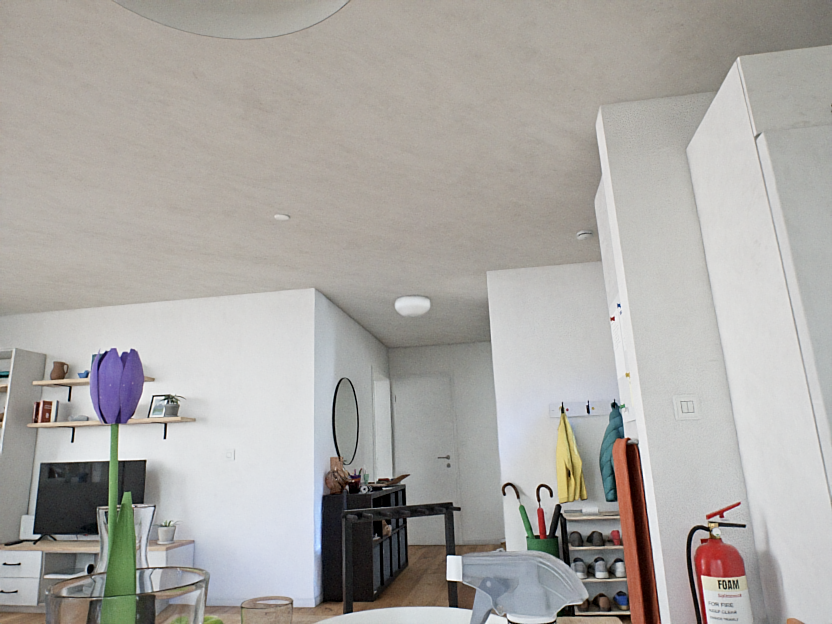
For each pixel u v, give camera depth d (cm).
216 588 431.6
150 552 407.9
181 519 449.8
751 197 172.0
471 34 195.9
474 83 222.2
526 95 230.9
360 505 444.2
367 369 635.4
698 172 215.4
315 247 388.3
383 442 719.8
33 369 492.1
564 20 190.7
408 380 737.3
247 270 429.4
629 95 233.0
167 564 405.7
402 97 229.3
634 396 219.2
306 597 418.8
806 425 149.8
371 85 221.1
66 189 293.0
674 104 233.3
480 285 490.6
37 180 282.4
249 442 455.8
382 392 735.9
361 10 183.3
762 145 162.4
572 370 422.5
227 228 351.0
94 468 452.1
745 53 209.4
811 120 163.4
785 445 162.6
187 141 254.3
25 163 266.1
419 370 740.8
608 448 391.6
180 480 457.9
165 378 482.6
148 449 469.3
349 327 576.4
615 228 229.4
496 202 329.2
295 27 73.3
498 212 343.0
